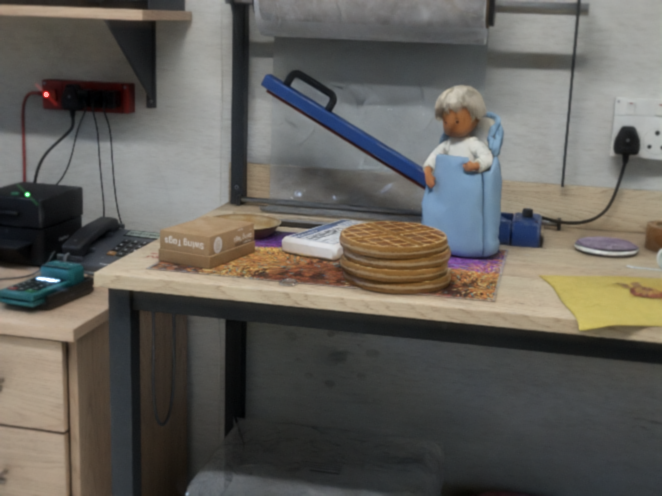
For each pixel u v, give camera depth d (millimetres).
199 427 2466
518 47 2094
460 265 1754
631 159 2092
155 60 2278
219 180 2311
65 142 2379
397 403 2333
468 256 1795
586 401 2229
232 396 2340
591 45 2060
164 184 2345
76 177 2393
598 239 1930
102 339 1898
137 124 2327
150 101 2300
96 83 2287
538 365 2236
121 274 1625
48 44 2334
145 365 2117
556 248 1919
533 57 2092
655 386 2186
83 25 2304
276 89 2012
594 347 1510
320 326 1604
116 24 2082
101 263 2118
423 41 1998
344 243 1592
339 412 2372
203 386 2439
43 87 2319
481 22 1954
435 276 1577
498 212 1788
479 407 2289
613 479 2254
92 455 1898
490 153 1771
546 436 2268
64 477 1841
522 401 2263
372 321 1582
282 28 2026
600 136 2096
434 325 1560
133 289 1623
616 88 2068
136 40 2186
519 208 2132
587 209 2100
